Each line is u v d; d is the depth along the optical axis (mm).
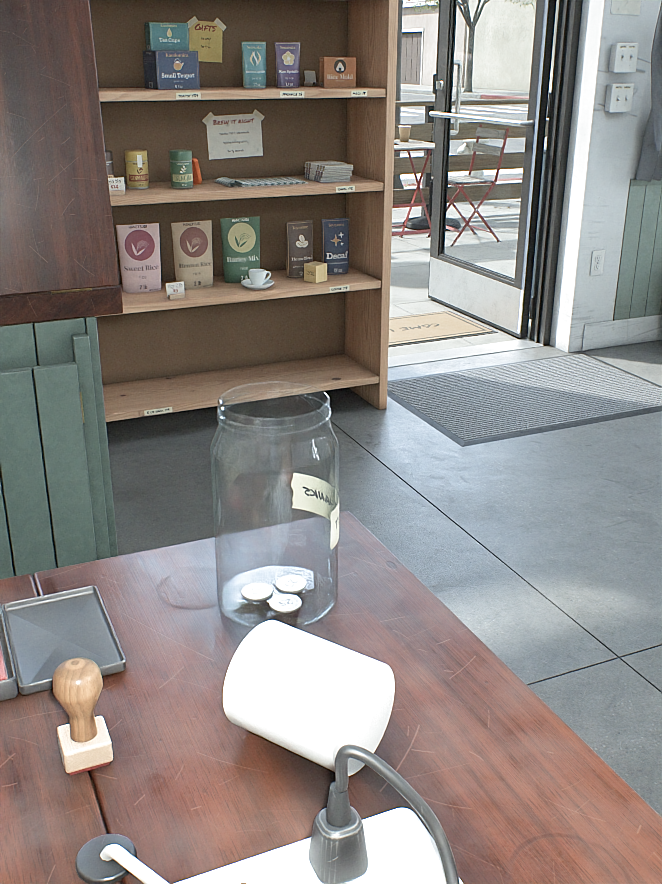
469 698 623
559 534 2780
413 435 3495
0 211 1564
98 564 784
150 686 633
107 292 1702
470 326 4864
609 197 4255
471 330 4794
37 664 651
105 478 1830
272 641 566
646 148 4184
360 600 734
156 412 3363
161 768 561
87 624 696
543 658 2210
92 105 1583
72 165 1592
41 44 1530
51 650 666
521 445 3410
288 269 3574
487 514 2899
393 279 5895
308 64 3473
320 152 3611
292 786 548
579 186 4212
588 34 4010
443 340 4648
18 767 561
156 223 3325
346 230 3613
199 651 671
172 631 694
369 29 3334
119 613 716
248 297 3353
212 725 597
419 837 473
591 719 2008
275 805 534
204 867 493
